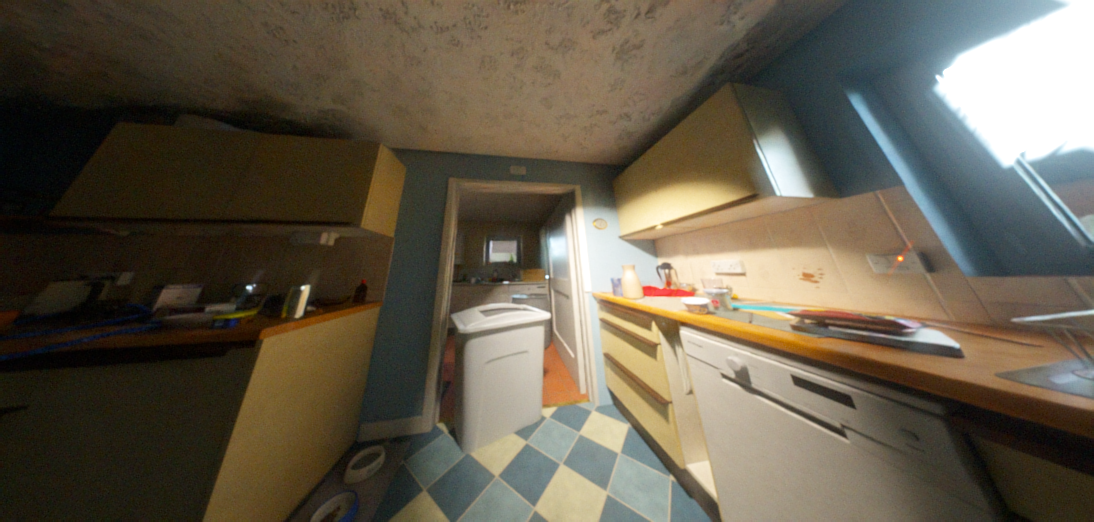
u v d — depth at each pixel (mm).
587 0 702
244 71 922
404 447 952
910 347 366
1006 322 481
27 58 850
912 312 592
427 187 1452
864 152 679
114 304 774
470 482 789
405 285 1240
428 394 1088
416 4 704
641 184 1356
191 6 697
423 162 1505
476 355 1013
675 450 739
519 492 750
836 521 373
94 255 1038
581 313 1421
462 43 827
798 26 791
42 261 999
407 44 826
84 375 531
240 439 561
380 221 1171
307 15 728
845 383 367
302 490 736
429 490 763
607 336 1240
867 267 667
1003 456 254
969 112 607
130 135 966
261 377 607
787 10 741
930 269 561
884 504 326
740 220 1037
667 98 1114
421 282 1259
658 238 1584
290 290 748
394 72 940
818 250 772
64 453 489
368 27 767
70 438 497
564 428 1049
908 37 629
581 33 800
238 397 566
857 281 685
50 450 486
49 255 1010
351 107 1132
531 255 3674
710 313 682
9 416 492
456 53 864
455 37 805
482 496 739
